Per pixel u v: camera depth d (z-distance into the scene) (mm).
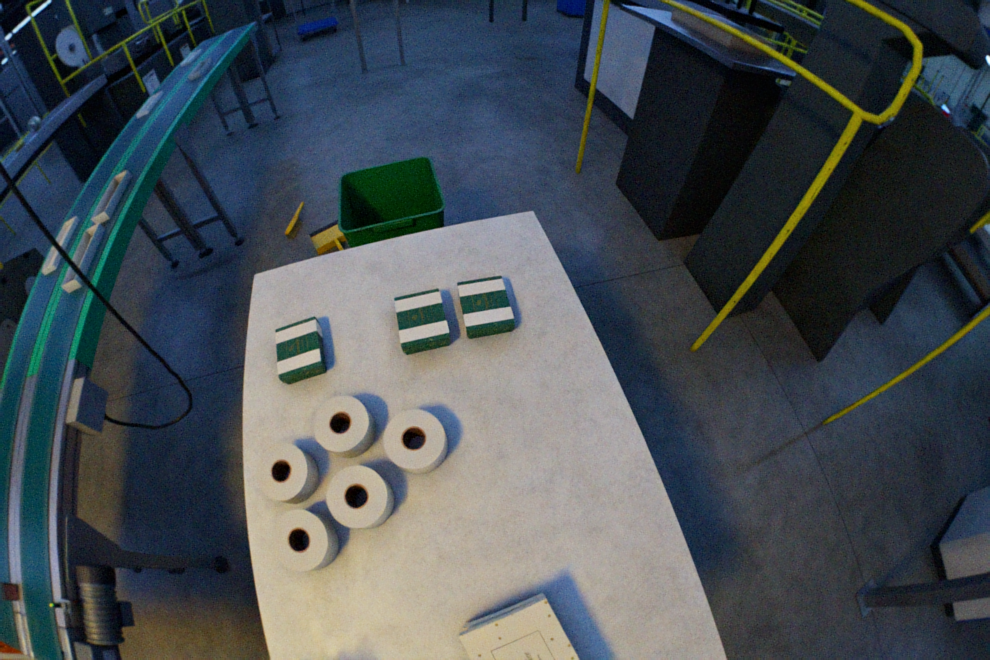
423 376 758
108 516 1106
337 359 774
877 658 742
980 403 1396
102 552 560
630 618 507
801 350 1684
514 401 732
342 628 489
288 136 2792
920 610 799
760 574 1110
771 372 1616
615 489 637
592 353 791
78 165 2515
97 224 900
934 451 1277
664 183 1861
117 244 930
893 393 1514
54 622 308
